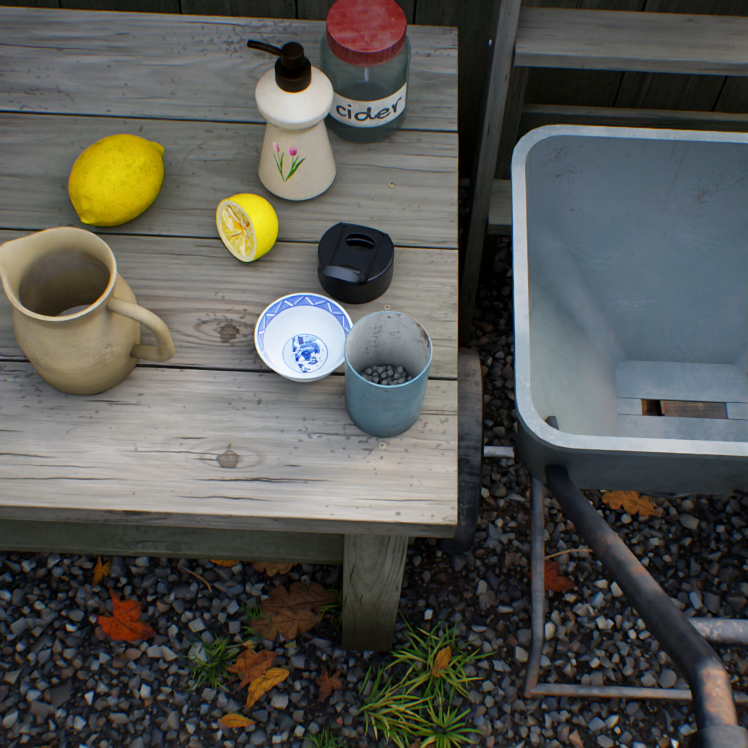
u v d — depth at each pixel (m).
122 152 1.116
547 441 1.029
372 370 1.085
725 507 1.616
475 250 1.508
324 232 1.166
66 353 1.009
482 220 1.466
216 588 1.547
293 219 1.172
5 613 1.522
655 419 1.325
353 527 1.050
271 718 1.475
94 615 1.517
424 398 1.088
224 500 1.040
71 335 0.994
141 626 1.514
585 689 1.469
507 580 1.562
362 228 1.130
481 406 1.392
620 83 1.644
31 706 1.468
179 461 1.055
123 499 1.038
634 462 1.075
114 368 1.050
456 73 1.258
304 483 1.049
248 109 1.230
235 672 1.489
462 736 1.463
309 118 1.074
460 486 1.380
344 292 1.114
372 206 1.181
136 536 1.372
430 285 1.142
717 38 1.277
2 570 1.551
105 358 1.027
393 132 1.223
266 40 1.272
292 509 1.038
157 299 1.127
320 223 1.171
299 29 1.280
